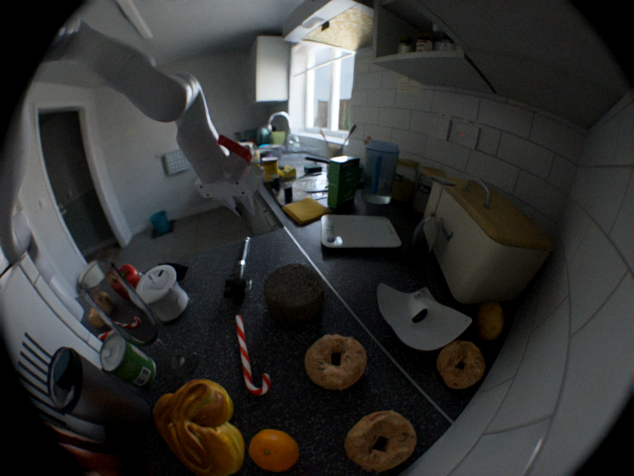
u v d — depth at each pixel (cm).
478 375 19.1
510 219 29.2
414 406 19.2
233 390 20.3
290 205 65.7
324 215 62.6
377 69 70.4
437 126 58.4
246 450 13.0
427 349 24.8
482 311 28.2
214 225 221.4
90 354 11.3
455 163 60.0
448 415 16.8
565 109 14.5
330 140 127.7
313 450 14.4
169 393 16.5
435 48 32.0
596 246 8.1
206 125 23.1
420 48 32.1
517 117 32.9
